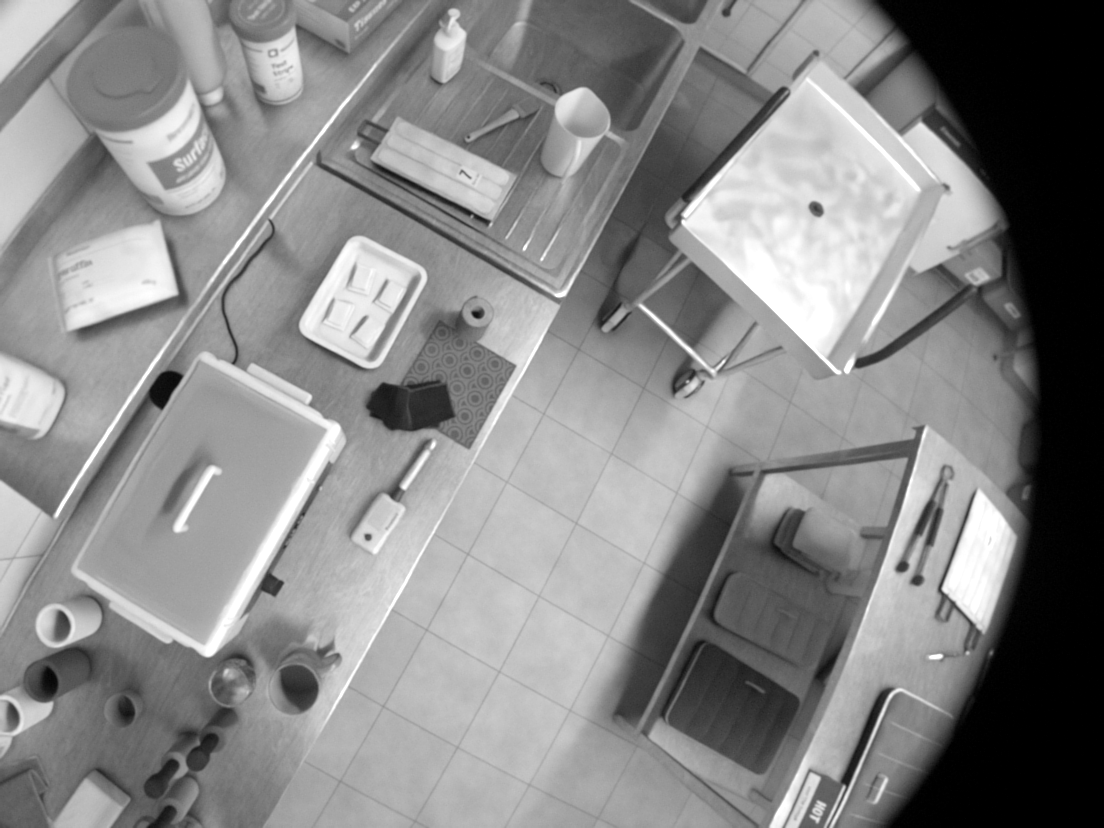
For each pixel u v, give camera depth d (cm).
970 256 199.3
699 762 165.8
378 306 107.6
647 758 183.7
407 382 105.5
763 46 212.3
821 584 179.4
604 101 148.5
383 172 114.8
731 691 166.0
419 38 121.0
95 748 89.5
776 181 147.4
